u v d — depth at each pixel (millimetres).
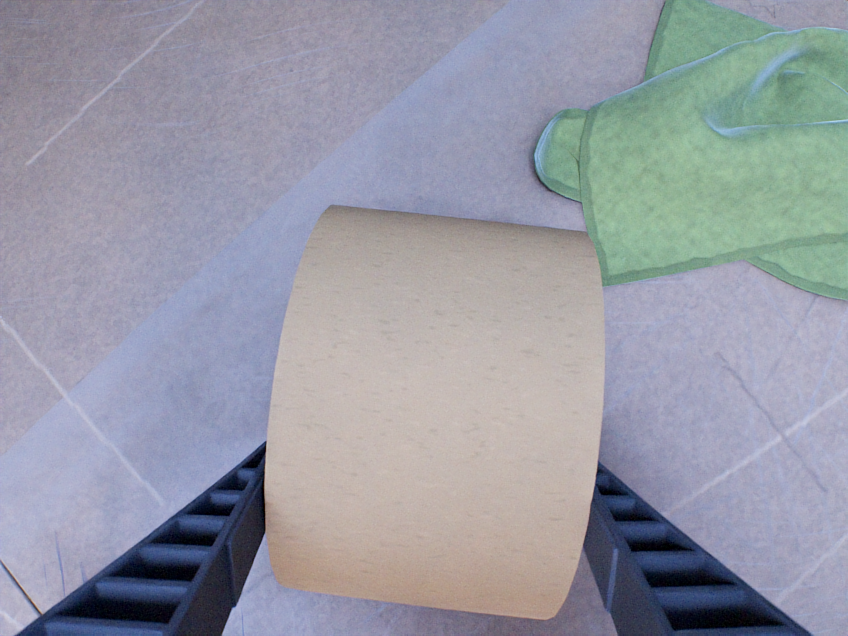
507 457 148
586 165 278
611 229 279
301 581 172
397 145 290
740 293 276
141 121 294
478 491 150
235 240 283
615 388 269
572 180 281
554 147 285
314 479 151
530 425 149
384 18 302
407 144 290
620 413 267
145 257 282
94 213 286
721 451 264
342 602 255
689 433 265
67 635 101
